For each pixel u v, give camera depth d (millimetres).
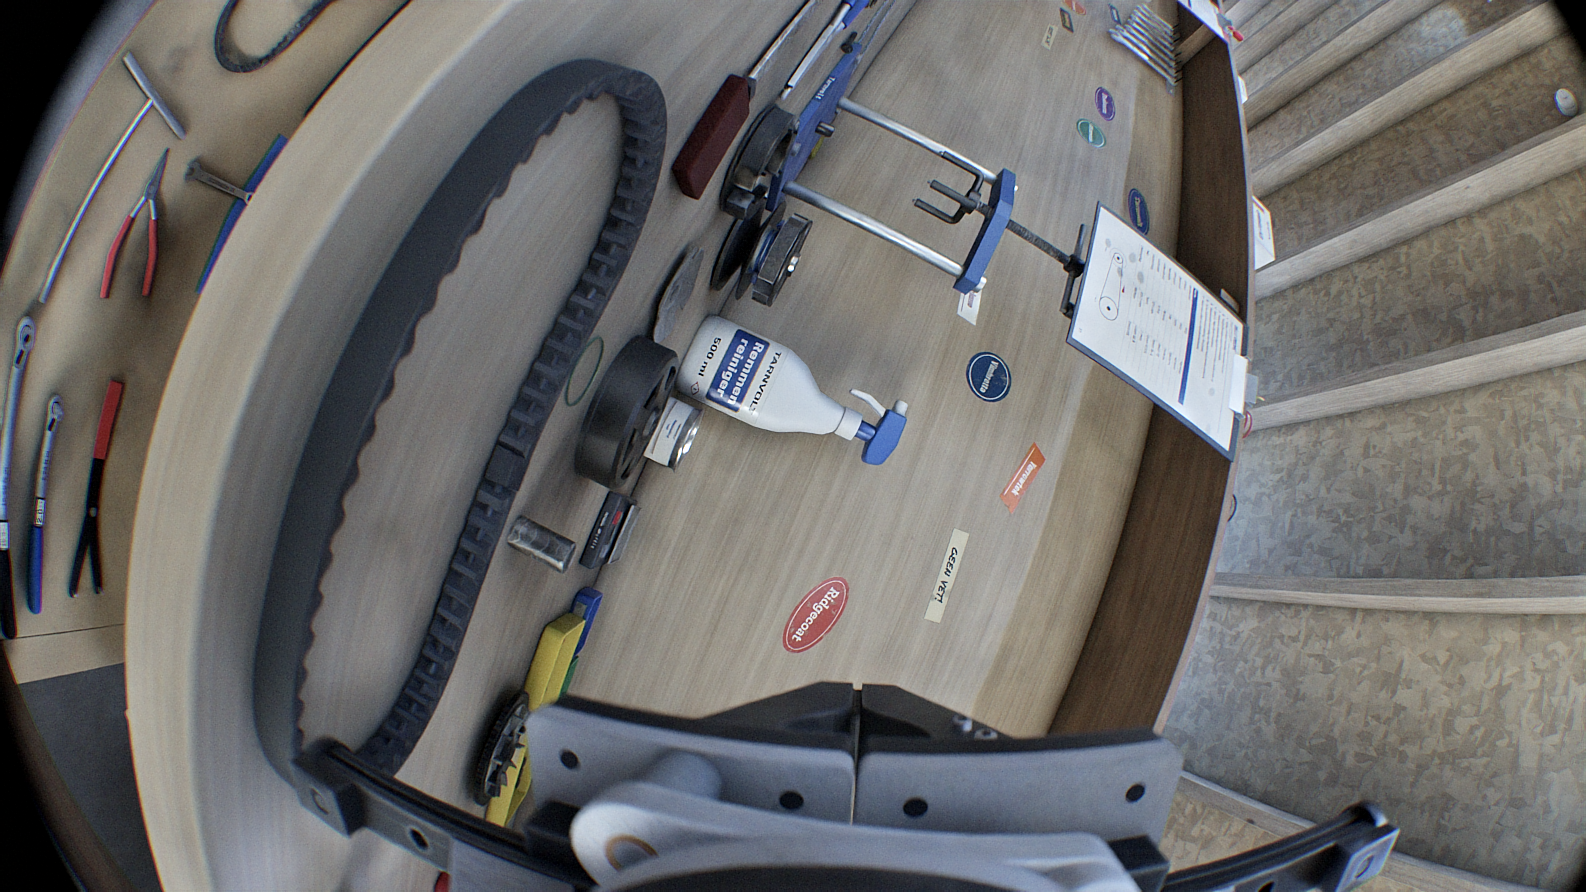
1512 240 506
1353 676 880
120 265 178
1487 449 631
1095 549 814
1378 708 759
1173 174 966
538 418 222
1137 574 750
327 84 395
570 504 398
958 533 765
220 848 51
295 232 70
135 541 51
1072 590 799
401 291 101
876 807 58
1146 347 601
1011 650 768
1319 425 1295
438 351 144
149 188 178
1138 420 857
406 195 95
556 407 282
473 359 169
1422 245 899
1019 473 795
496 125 109
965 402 787
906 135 654
